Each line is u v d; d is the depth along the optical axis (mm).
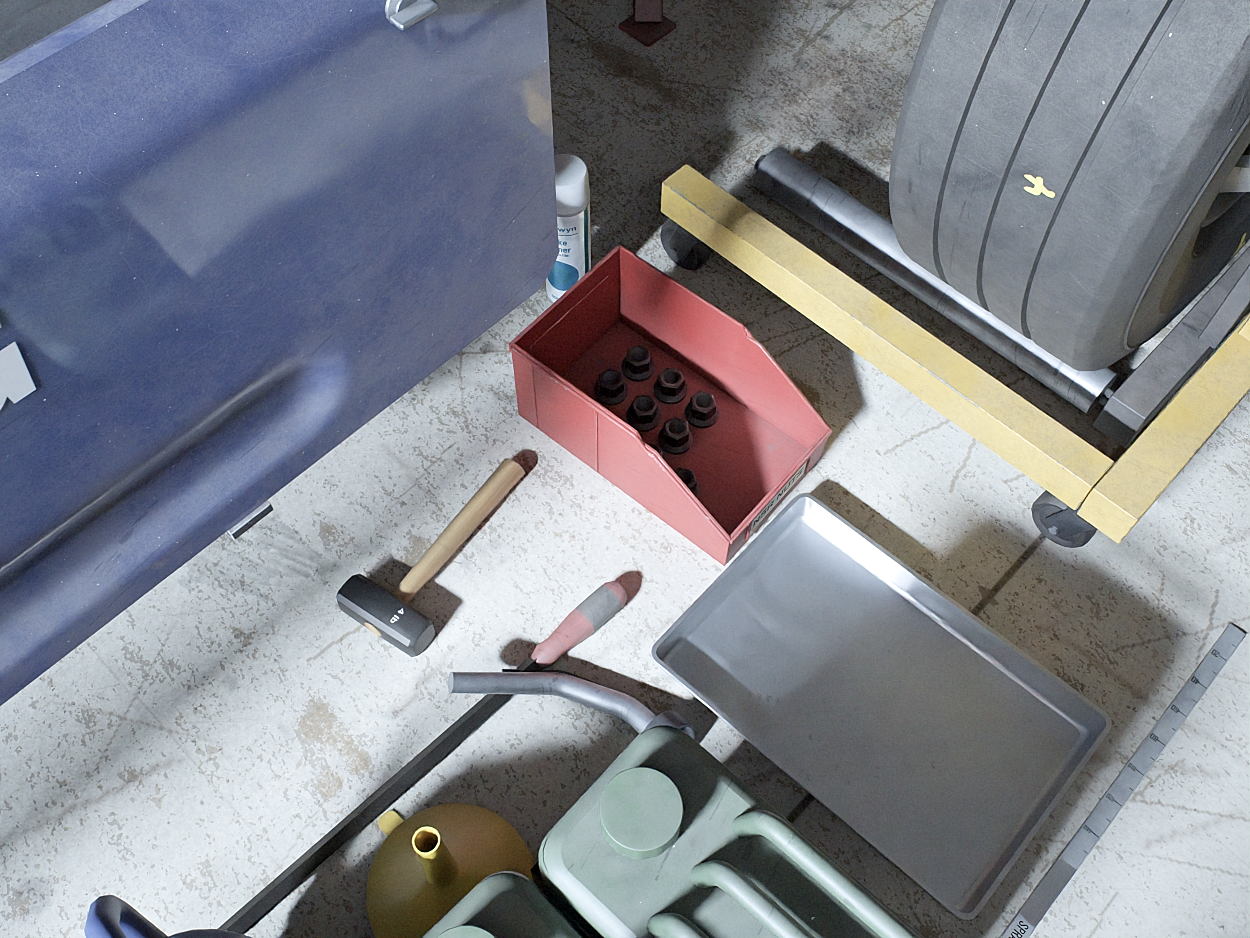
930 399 1493
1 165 617
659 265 1748
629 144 1873
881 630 1457
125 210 681
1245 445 1598
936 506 1547
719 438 1590
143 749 1376
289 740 1382
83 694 1409
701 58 1974
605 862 926
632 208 1805
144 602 1469
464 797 1350
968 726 1396
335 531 1521
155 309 746
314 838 1326
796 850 867
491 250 984
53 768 1363
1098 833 1327
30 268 658
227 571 1491
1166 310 1439
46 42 617
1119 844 1330
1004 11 1058
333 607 1468
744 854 930
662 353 1660
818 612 1468
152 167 677
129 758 1370
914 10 2039
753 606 1472
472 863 1236
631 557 1506
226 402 855
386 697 1410
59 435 753
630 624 1459
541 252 1044
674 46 1988
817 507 1505
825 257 1759
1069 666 1436
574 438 1541
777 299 1718
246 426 908
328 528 1523
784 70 1961
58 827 1330
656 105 1917
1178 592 1487
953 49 1111
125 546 885
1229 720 1404
